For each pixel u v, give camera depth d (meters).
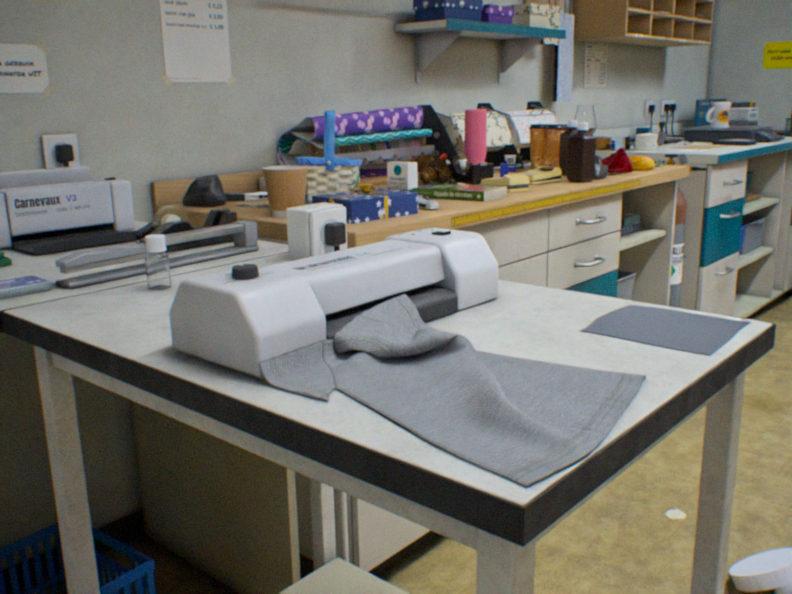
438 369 0.801
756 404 2.987
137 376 0.879
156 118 2.021
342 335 0.864
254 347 0.796
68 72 1.831
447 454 0.634
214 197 1.981
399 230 1.676
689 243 3.253
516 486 0.580
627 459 0.679
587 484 0.624
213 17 2.102
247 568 1.852
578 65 3.596
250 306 0.802
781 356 3.521
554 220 2.211
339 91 2.492
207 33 2.095
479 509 0.579
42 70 1.785
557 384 0.773
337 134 2.293
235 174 2.212
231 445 1.792
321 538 1.588
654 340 0.913
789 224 4.190
